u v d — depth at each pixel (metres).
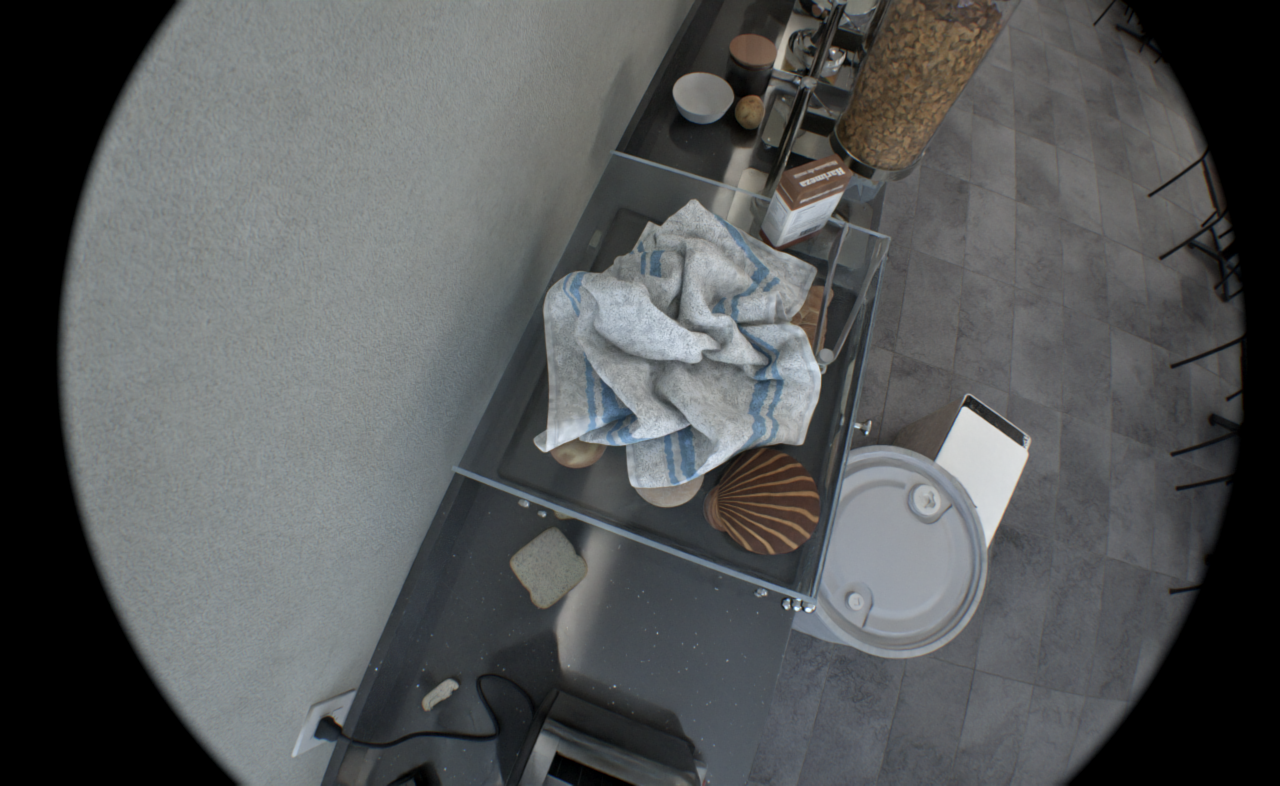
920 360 2.099
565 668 0.816
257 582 0.433
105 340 0.243
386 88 0.405
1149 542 1.834
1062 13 3.234
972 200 2.445
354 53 0.357
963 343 2.139
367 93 0.386
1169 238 2.460
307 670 0.554
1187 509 1.888
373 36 0.368
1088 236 2.411
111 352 0.249
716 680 0.818
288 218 0.355
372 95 0.392
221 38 0.251
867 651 1.012
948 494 1.164
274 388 0.395
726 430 0.470
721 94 1.268
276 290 0.367
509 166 0.669
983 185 2.489
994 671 1.653
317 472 0.483
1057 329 2.190
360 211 0.429
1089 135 2.713
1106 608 1.736
